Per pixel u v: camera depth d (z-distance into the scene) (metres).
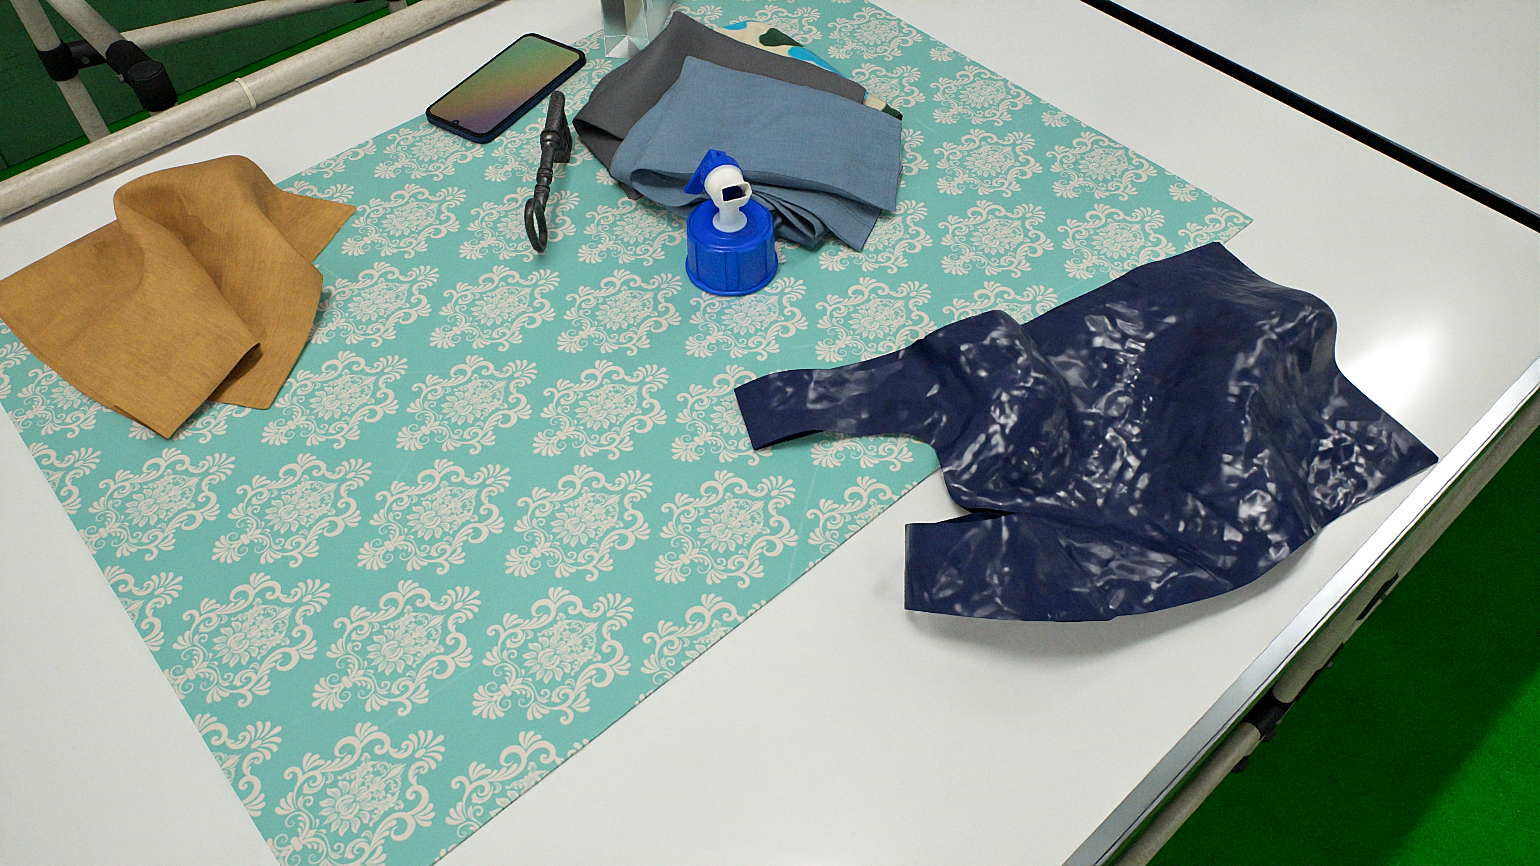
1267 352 0.821
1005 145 1.037
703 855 0.644
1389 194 0.993
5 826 0.659
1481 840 1.588
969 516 0.762
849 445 0.823
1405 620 1.806
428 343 0.891
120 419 0.847
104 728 0.697
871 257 0.946
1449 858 1.573
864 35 1.151
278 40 2.819
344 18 2.903
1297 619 0.732
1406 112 1.066
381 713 0.697
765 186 0.960
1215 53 1.124
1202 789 1.428
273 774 0.674
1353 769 1.655
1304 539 0.733
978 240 0.957
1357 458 0.807
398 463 0.818
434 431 0.836
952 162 1.022
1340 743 1.680
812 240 0.944
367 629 0.734
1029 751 0.680
